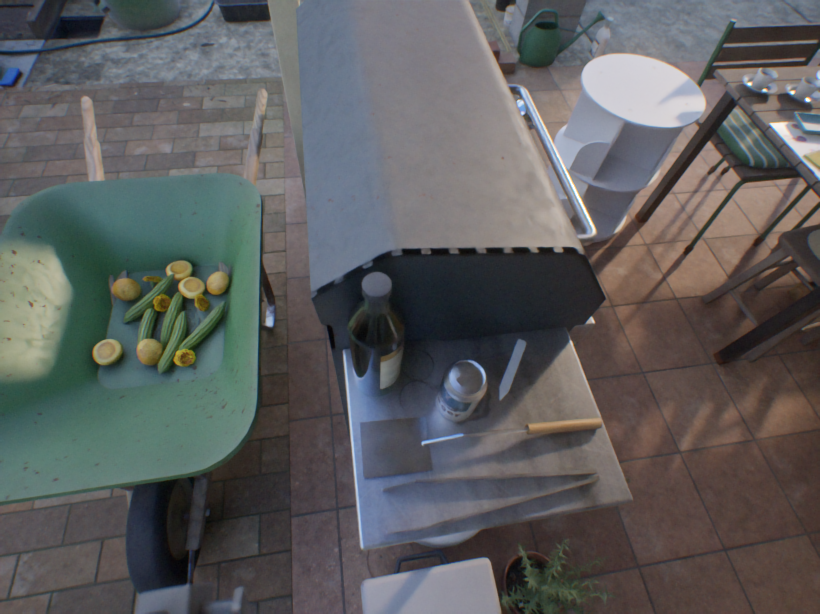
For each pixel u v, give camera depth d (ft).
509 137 2.468
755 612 4.449
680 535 4.779
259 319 3.517
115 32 9.739
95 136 5.071
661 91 5.473
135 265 4.671
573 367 2.663
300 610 4.246
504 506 2.188
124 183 4.205
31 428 3.405
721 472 5.157
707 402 5.607
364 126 2.331
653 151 5.963
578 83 9.194
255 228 4.014
